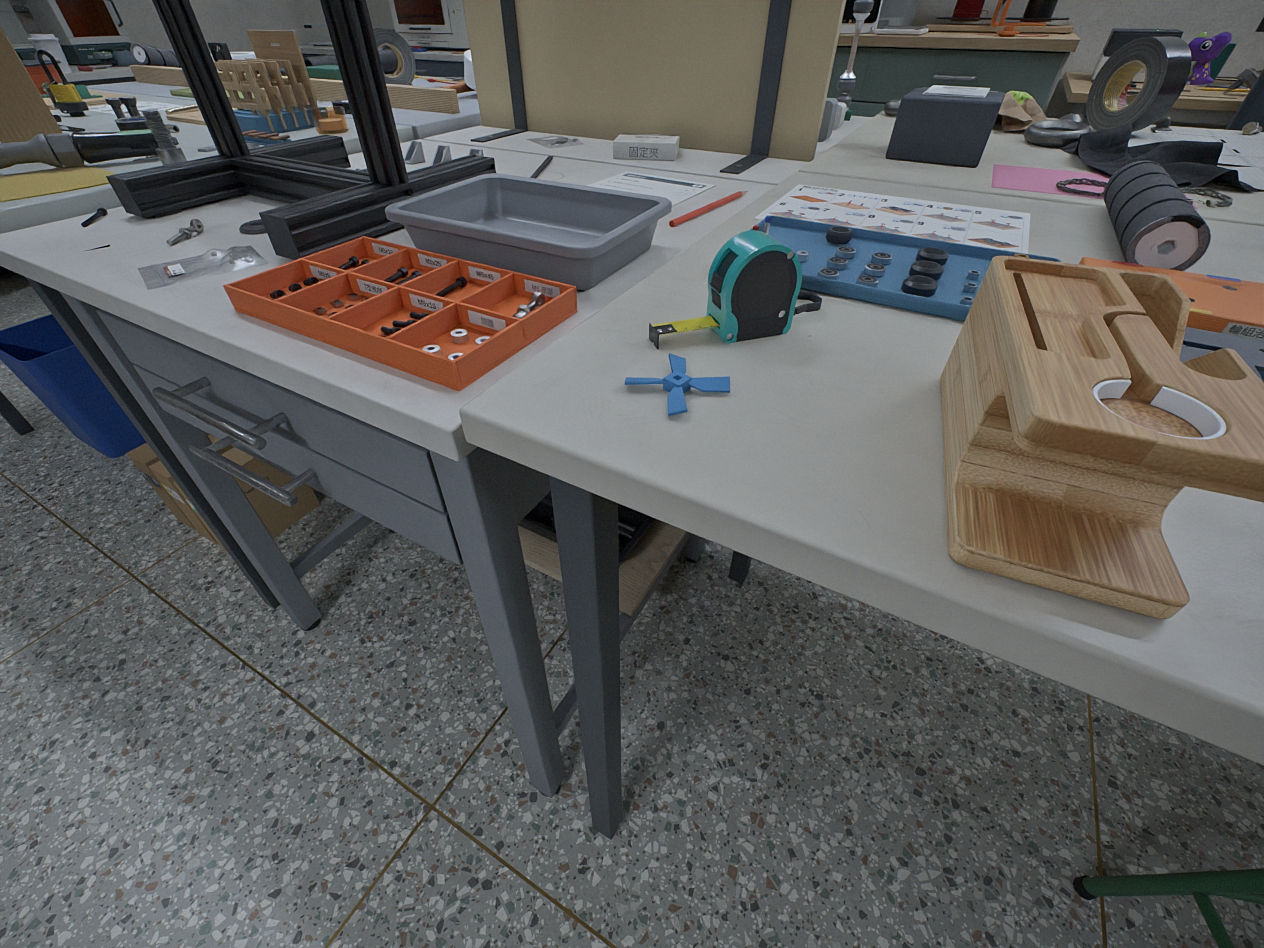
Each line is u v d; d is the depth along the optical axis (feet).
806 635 3.537
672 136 2.912
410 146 2.809
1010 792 2.833
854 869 2.585
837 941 2.388
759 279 1.112
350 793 2.842
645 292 1.400
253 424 1.859
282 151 2.418
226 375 1.729
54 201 2.100
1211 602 0.676
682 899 2.502
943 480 0.849
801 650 3.456
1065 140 2.679
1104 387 0.622
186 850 2.654
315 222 1.735
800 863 2.604
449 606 3.718
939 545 0.748
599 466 0.891
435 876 2.571
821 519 0.786
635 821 2.740
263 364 1.315
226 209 2.206
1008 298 0.789
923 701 3.202
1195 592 0.687
